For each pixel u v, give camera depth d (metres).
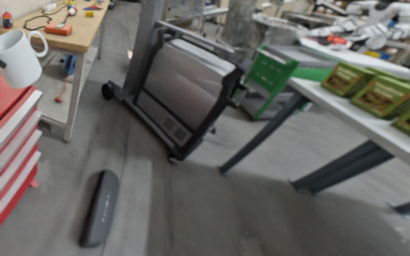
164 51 0.910
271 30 0.776
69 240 0.464
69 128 1.030
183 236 0.313
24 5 1.298
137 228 0.436
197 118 0.614
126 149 0.946
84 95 1.597
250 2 0.941
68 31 0.853
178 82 0.781
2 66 0.275
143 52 1.172
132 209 0.542
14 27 1.043
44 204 0.679
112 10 5.161
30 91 0.489
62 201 0.685
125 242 0.390
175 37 0.893
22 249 0.439
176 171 0.654
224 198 0.364
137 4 6.231
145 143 0.946
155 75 0.981
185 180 0.572
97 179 0.784
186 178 0.580
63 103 1.299
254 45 1.022
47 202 0.690
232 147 0.595
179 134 0.737
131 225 0.461
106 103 1.445
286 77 0.446
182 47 0.837
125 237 0.413
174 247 0.289
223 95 0.475
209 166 0.572
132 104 1.219
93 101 1.497
